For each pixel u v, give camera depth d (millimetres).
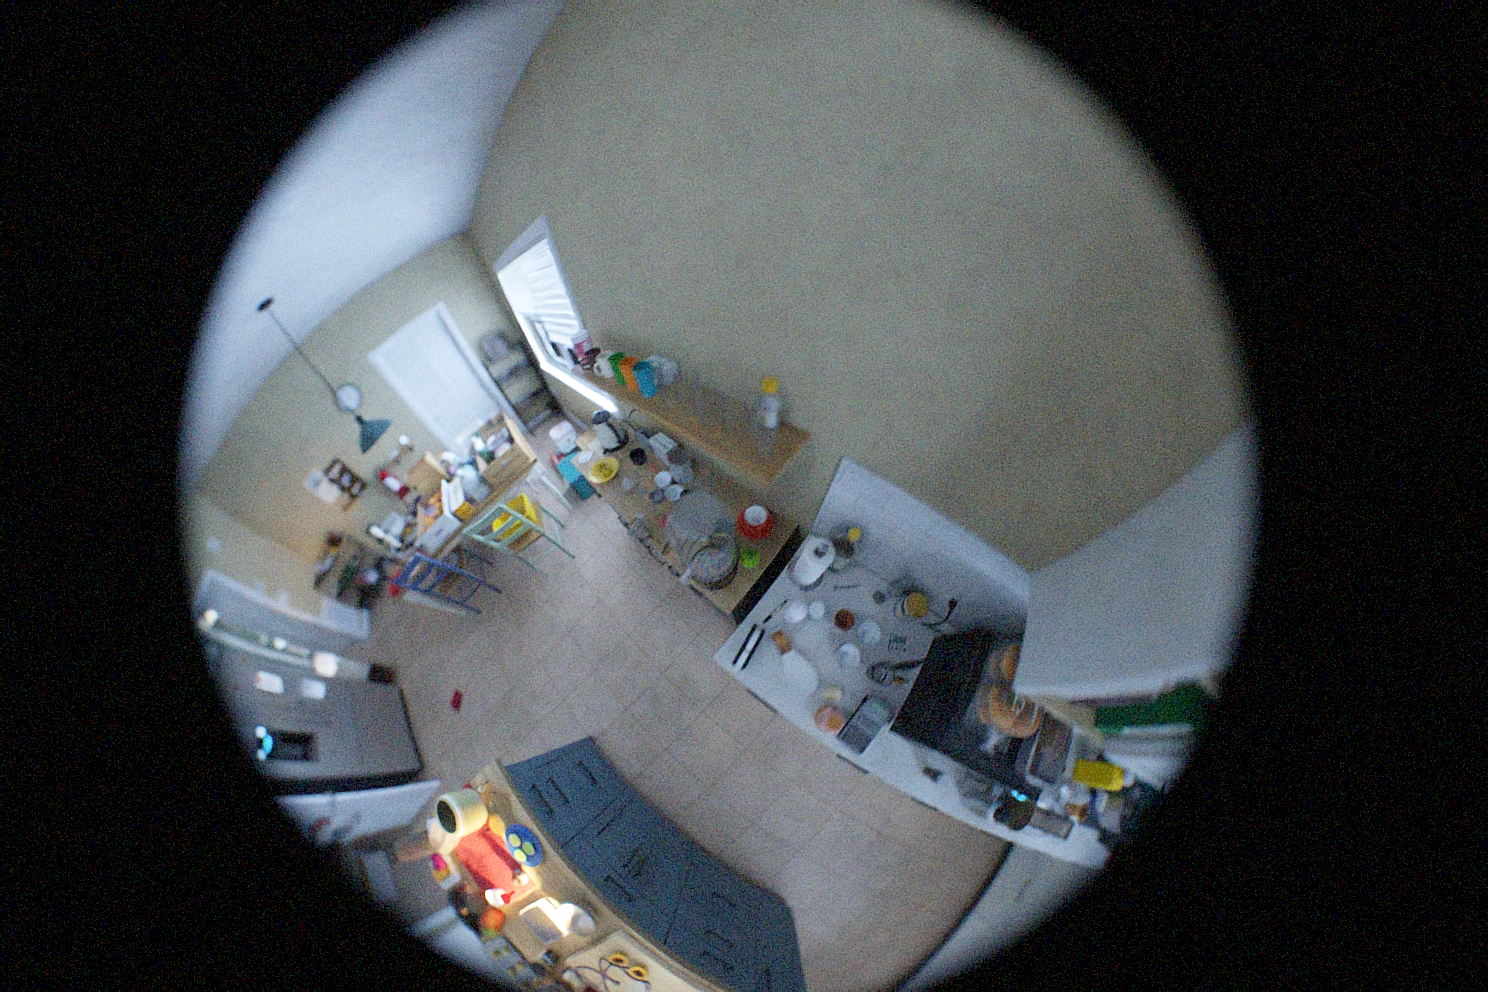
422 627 1599
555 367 2394
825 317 450
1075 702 165
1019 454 316
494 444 1688
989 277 204
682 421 780
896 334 376
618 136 321
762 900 422
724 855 710
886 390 466
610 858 430
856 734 565
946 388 368
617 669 1510
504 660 1505
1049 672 204
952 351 320
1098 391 153
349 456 1353
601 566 1996
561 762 804
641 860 487
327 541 1155
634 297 781
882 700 606
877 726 567
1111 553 177
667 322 774
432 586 1275
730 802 947
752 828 824
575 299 1051
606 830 571
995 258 181
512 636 1633
